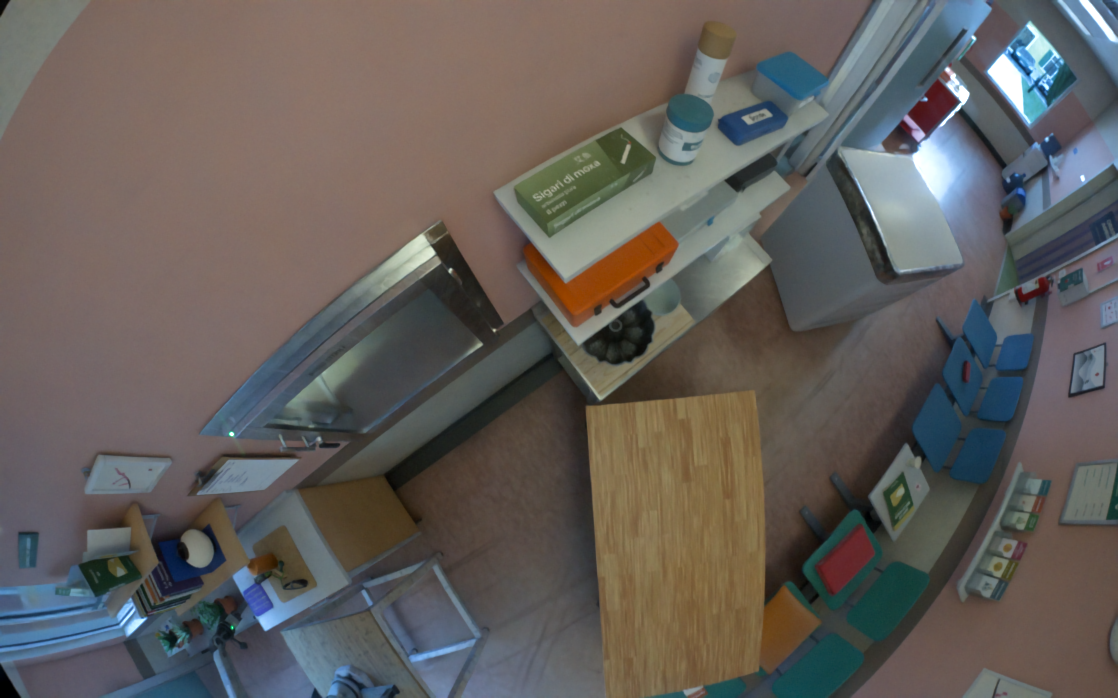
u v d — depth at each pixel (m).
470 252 0.752
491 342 1.132
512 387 2.099
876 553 1.414
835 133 1.982
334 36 0.232
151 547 0.386
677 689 0.915
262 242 0.367
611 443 1.146
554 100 0.519
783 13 0.568
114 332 0.229
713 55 0.480
